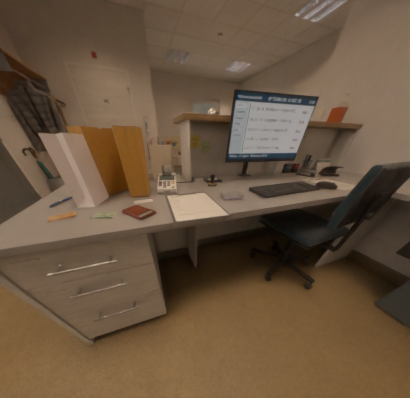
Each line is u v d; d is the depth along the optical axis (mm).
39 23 2031
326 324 900
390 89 1013
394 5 938
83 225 465
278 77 3761
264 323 902
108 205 607
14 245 375
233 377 695
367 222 1091
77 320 650
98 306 641
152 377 693
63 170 506
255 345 805
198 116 765
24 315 932
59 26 2093
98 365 728
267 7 2170
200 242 1525
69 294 547
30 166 1908
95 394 645
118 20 2224
